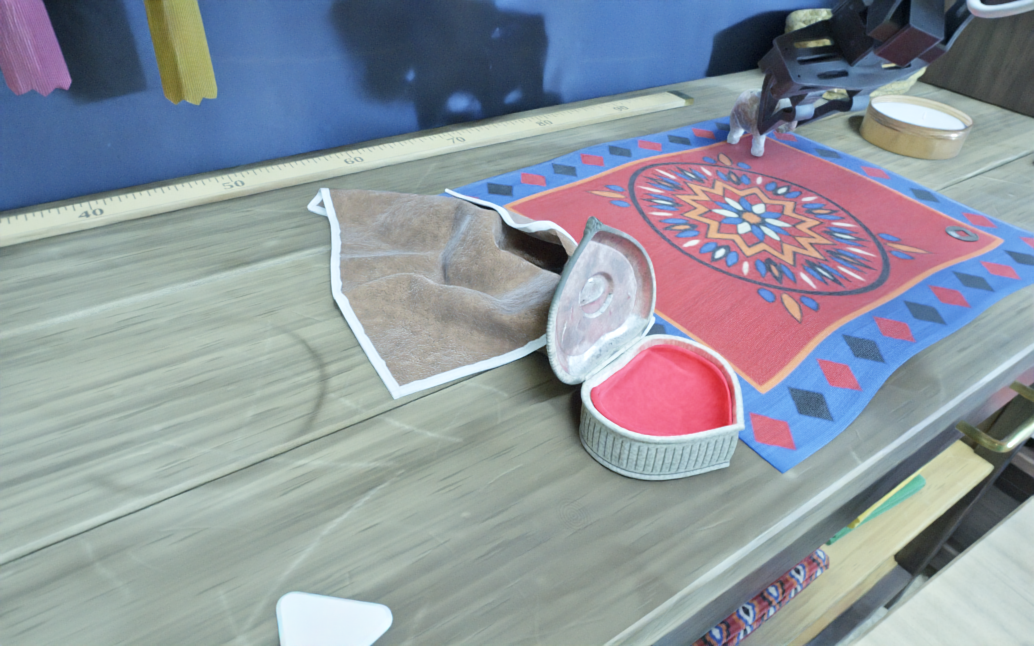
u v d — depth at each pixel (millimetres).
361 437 342
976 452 984
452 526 303
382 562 287
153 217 498
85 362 372
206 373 371
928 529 1088
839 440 361
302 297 432
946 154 682
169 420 342
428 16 604
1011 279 503
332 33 564
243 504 305
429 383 373
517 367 392
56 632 254
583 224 528
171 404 351
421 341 401
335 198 504
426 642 261
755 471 340
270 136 583
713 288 468
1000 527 324
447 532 301
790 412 374
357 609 264
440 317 407
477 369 384
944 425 409
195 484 315
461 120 686
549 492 322
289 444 336
